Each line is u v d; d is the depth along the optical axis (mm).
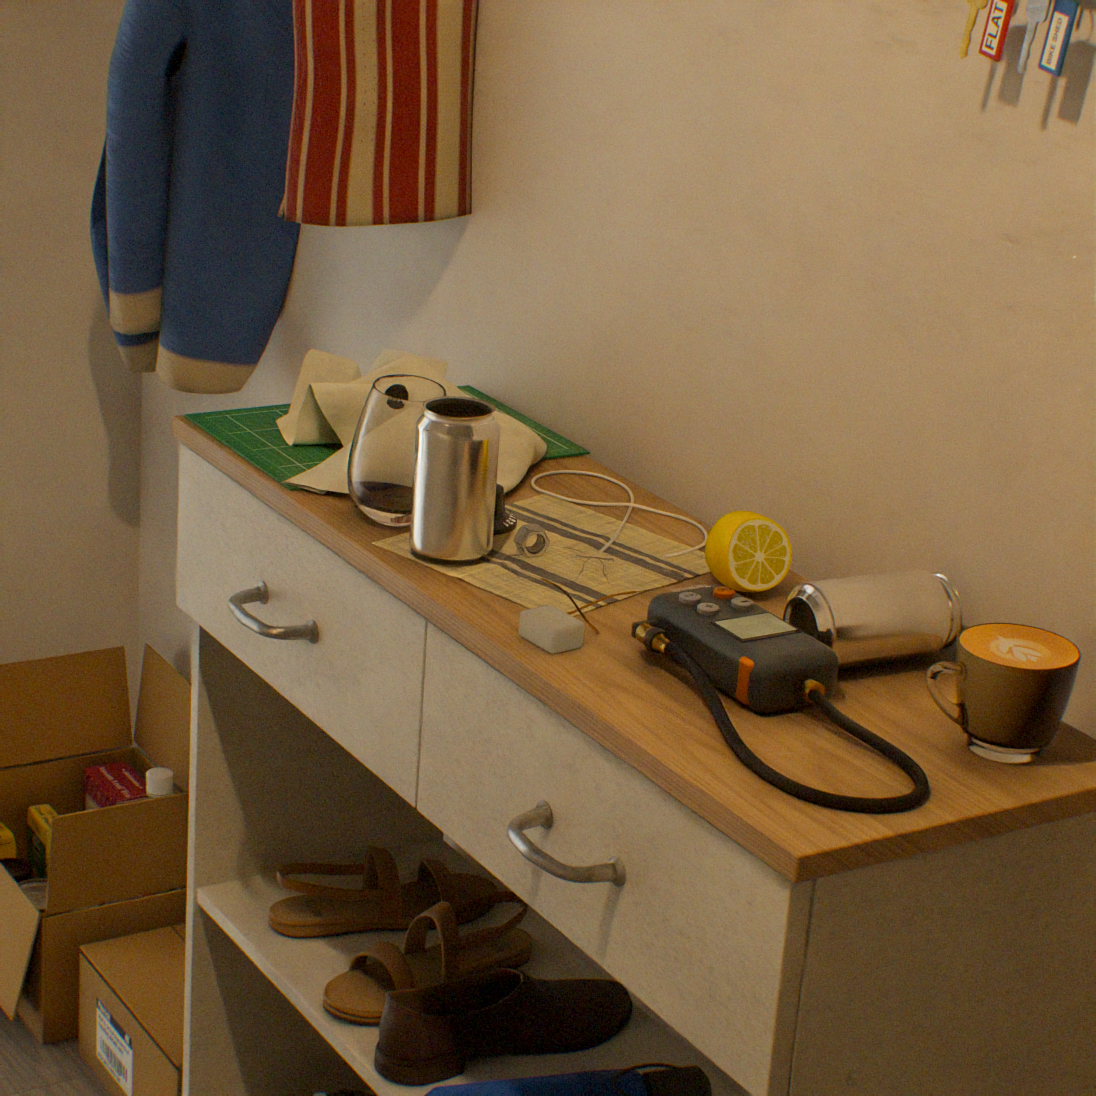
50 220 3026
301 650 2105
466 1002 2203
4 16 2912
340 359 2263
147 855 2791
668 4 2075
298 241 2728
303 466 2149
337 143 2316
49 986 2790
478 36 2345
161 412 3121
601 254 2211
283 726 2422
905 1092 1657
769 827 1554
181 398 3061
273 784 2439
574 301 2259
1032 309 1746
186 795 2779
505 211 2343
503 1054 2169
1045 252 1728
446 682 1889
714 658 1744
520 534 1972
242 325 2743
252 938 2346
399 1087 2123
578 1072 2070
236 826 2433
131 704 3314
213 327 2732
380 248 2566
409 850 2538
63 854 2729
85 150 3020
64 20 2952
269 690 2400
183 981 2692
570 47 2212
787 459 2013
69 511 3171
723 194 2043
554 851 1781
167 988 2676
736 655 1723
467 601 1882
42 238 3028
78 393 3122
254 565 2166
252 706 2396
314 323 2720
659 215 2125
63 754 3137
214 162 2665
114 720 3169
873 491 1924
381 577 1951
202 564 2264
